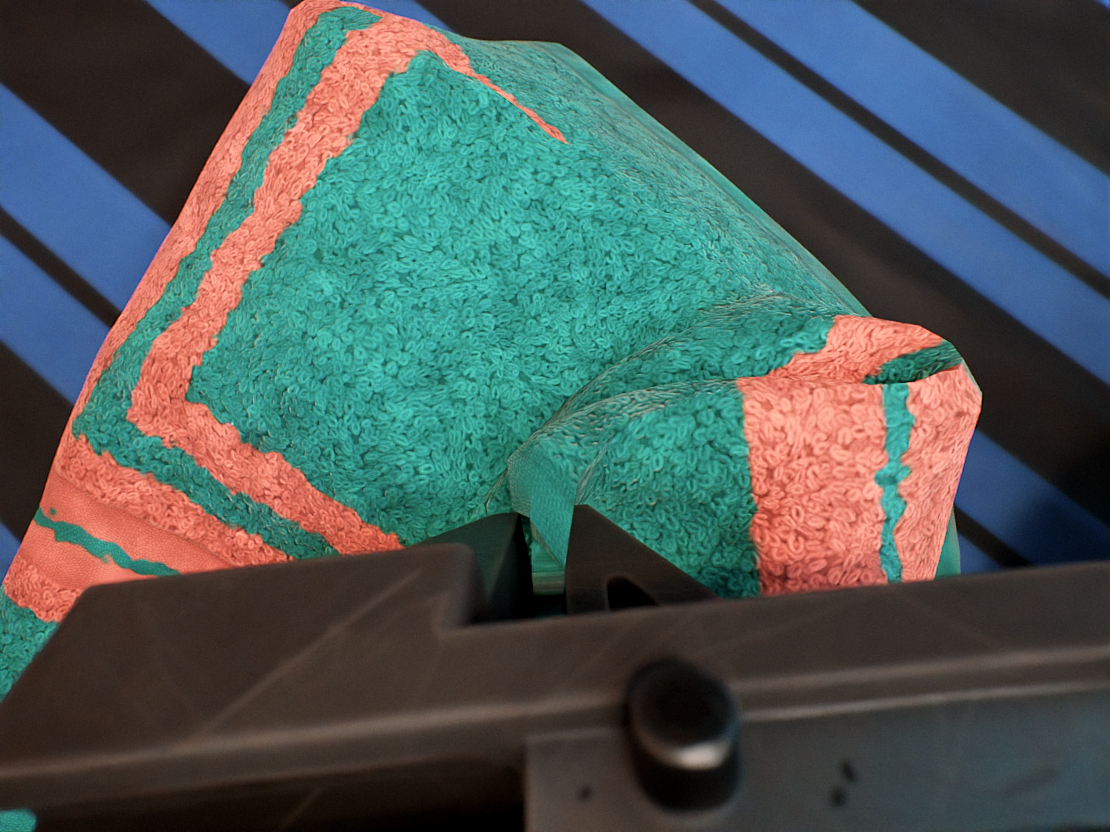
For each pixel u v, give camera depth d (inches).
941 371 4.12
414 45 5.52
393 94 5.44
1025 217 7.47
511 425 5.14
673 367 4.64
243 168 5.83
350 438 5.18
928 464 3.87
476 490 5.07
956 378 3.89
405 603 1.97
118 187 7.43
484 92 5.49
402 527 5.22
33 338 7.12
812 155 7.58
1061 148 7.62
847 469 3.78
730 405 3.78
